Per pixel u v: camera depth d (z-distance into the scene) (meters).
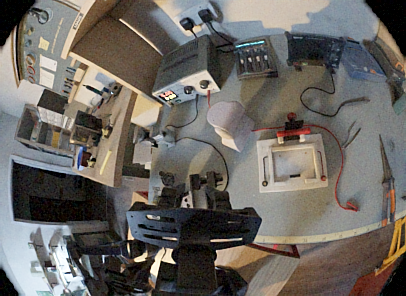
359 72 0.114
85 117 0.442
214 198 0.163
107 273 0.151
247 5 0.214
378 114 0.103
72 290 0.699
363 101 0.131
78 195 2.908
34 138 0.640
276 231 0.228
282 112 0.268
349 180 0.159
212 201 0.203
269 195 0.255
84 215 2.962
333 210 0.170
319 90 0.219
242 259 0.372
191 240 0.101
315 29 0.195
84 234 1.469
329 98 0.203
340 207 0.161
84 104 0.794
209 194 0.191
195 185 0.325
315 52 0.175
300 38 0.160
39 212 1.522
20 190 1.033
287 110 0.262
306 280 0.523
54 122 0.708
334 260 0.449
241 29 0.328
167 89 0.350
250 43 0.299
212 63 0.318
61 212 2.242
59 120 0.695
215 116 0.244
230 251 0.402
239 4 0.217
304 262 0.606
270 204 0.249
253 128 0.299
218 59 0.379
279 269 0.296
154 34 0.360
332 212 0.170
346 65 0.147
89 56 0.200
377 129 0.110
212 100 0.373
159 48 0.441
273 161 0.250
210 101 0.376
